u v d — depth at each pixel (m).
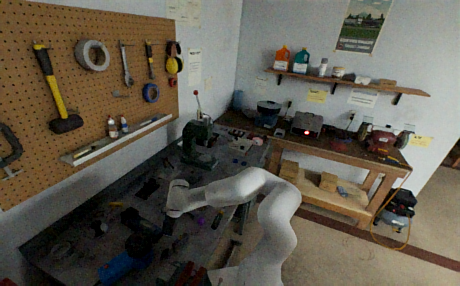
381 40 1.928
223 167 1.543
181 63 1.347
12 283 0.750
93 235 0.962
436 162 2.194
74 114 0.855
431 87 1.941
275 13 2.152
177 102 1.558
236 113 2.558
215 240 1.009
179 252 0.940
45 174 0.837
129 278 0.828
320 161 2.683
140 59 1.128
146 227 0.975
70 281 0.801
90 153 0.917
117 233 0.997
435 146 2.135
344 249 2.056
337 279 1.793
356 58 2.060
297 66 2.133
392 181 1.938
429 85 1.940
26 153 0.758
